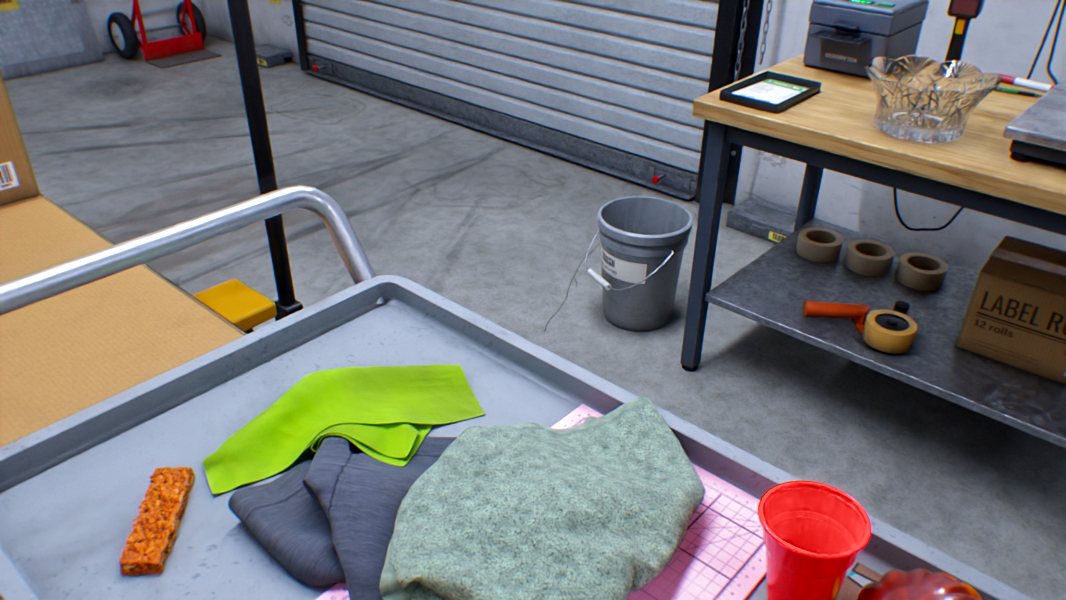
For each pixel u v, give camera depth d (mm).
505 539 568
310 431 718
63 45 4504
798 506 577
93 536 628
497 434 656
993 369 1819
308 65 4528
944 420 2044
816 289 2107
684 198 3122
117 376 1025
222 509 653
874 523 614
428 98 3959
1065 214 1436
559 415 756
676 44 2952
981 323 1832
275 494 654
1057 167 1525
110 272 759
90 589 586
